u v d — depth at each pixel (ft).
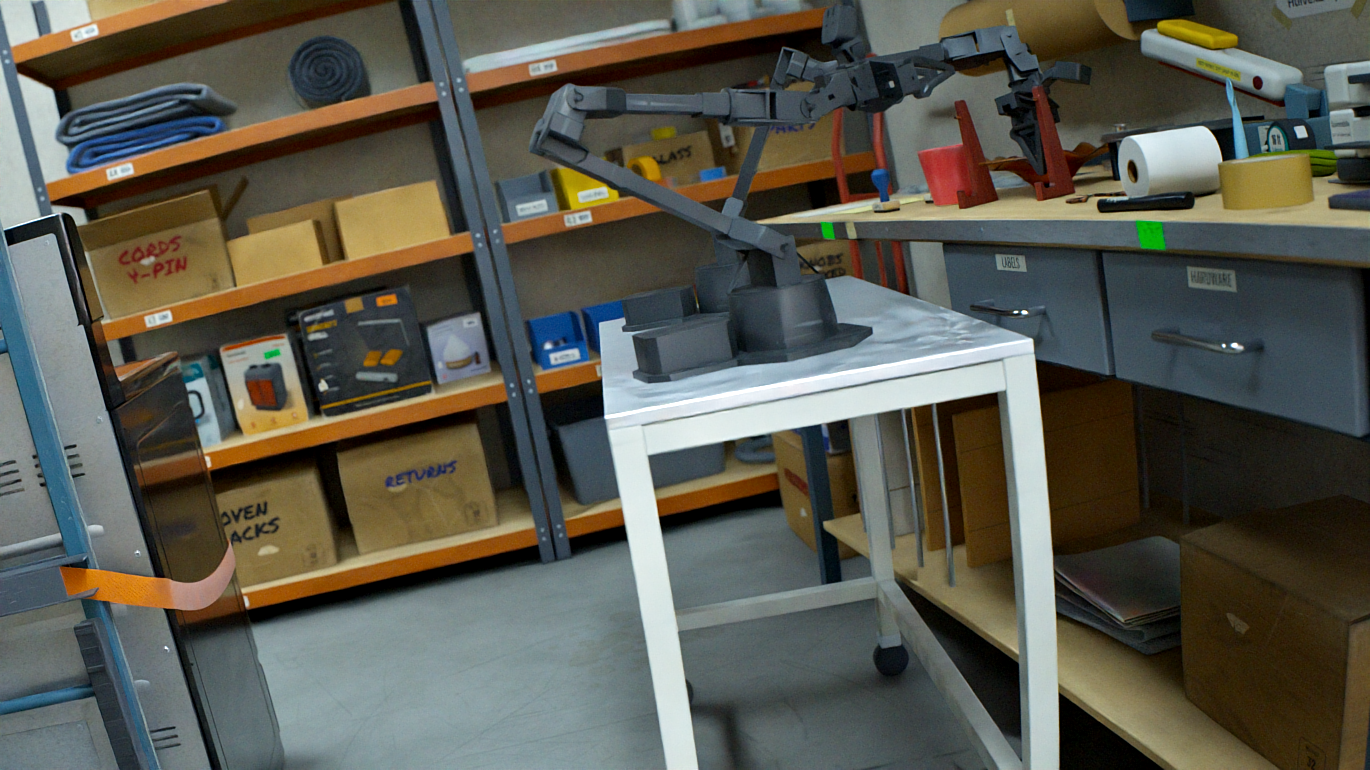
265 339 11.327
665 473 11.457
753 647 8.160
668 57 11.658
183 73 12.217
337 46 10.313
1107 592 5.348
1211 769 3.982
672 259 12.493
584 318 11.698
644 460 4.077
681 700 4.300
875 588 6.953
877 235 5.799
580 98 4.176
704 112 4.279
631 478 4.106
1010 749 4.656
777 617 8.565
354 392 11.324
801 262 10.724
